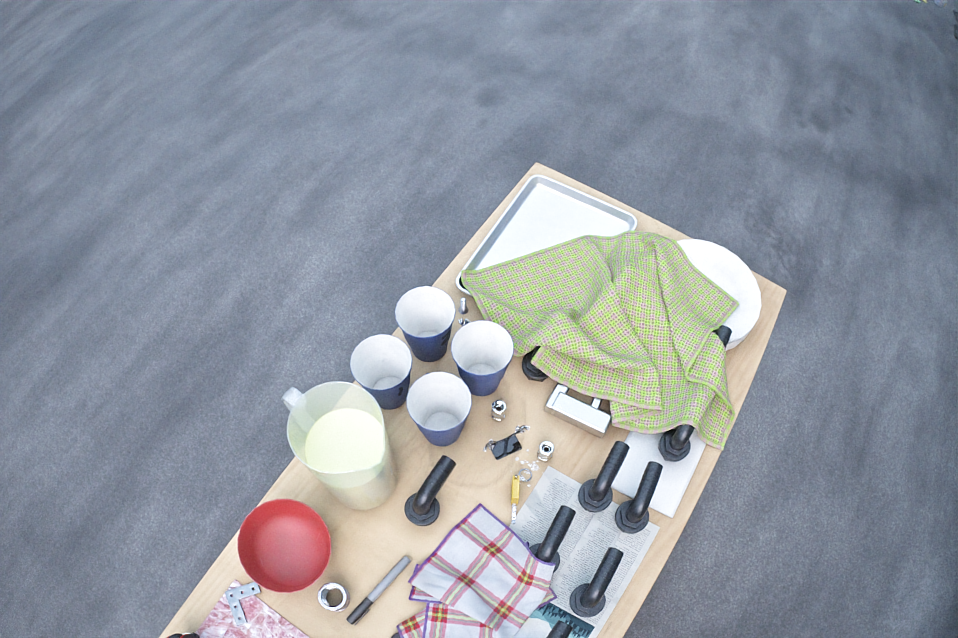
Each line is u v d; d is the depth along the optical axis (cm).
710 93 272.7
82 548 159.5
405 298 102.2
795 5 333.5
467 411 92.5
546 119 256.8
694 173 243.7
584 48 286.2
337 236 222.8
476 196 233.3
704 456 100.7
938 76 312.1
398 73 272.2
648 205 233.5
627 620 86.7
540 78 271.7
